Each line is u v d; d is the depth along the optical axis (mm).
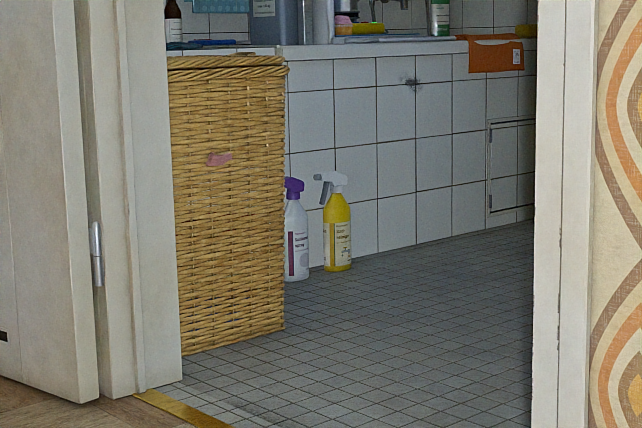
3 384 1769
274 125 1955
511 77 3047
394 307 2211
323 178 2493
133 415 1610
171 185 1705
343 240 2540
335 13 3054
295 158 2518
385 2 3602
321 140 2568
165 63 1668
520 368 1793
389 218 2768
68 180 1582
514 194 3123
